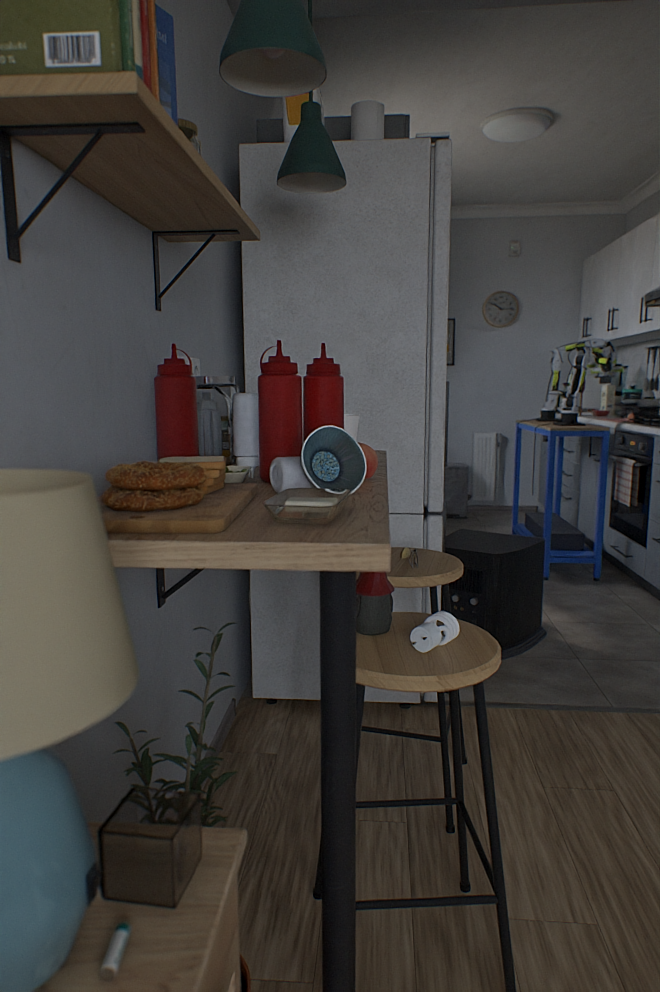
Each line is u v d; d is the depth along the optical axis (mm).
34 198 991
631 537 3785
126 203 1259
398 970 1316
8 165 913
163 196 1213
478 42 2997
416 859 1620
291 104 2109
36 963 566
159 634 1558
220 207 1287
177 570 1690
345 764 937
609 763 2029
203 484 1114
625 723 2268
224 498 1072
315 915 1451
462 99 3580
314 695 2360
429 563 1789
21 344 957
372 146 2055
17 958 548
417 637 1174
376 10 2225
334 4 2190
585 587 3801
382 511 1053
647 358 5013
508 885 1536
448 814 1710
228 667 2263
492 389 5942
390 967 1322
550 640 3008
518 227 5711
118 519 903
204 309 1924
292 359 2178
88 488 556
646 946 1373
